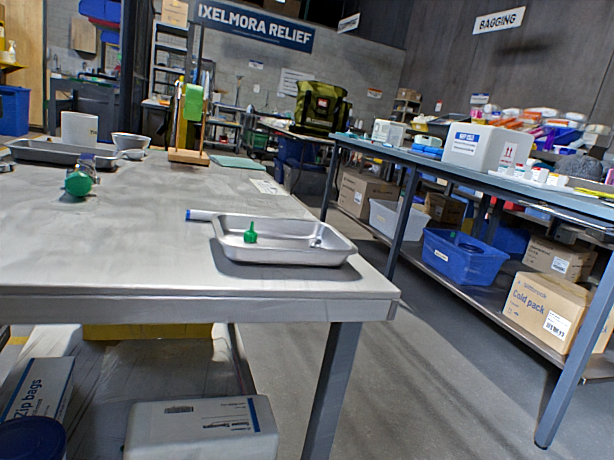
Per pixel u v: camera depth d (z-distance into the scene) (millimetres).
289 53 10052
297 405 1361
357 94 10985
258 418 670
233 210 750
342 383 574
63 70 8621
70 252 447
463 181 1826
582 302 1418
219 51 9511
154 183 842
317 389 598
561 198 1311
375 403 1444
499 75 7845
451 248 1984
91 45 8392
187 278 439
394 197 2992
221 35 9413
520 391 1688
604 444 1454
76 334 1129
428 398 1528
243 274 477
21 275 379
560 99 6582
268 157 8135
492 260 1934
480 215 2437
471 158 1752
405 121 10826
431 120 5789
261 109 10279
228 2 9234
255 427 650
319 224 660
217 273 466
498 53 7907
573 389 1304
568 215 1243
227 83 9804
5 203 560
